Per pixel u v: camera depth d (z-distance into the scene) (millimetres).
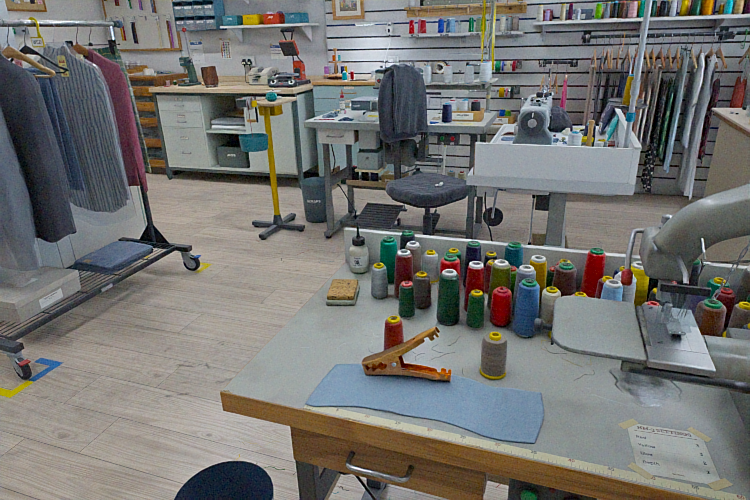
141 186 2963
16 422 1904
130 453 1745
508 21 4067
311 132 4782
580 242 3336
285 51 4492
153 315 2610
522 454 735
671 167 4130
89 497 1582
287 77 4509
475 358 953
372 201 4267
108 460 1719
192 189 4755
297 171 4607
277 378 914
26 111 2039
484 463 754
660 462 715
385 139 2800
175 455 1731
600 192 1862
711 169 2915
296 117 4409
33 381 2129
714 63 3426
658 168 4164
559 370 913
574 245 3293
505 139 2603
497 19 4159
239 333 2429
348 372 922
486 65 3033
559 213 2026
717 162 2819
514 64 4107
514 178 1944
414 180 2871
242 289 2850
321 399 856
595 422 791
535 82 4225
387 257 1209
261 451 1737
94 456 1737
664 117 3730
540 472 727
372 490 1521
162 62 5321
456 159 4674
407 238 1234
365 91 4335
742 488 672
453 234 3397
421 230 3325
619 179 1828
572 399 841
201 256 3296
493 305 1039
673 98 3782
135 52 5383
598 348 631
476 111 2996
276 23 4580
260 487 1319
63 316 2627
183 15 4897
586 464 715
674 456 724
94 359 2265
